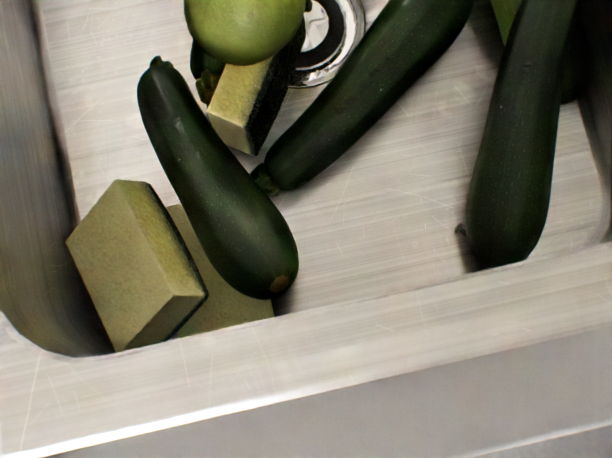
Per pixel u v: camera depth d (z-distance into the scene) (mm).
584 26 684
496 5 679
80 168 700
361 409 499
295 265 599
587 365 502
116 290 632
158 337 635
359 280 683
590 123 702
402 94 683
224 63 681
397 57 666
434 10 667
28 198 608
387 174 698
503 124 640
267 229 595
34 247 597
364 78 665
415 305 506
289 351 502
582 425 497
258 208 604
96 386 499
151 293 612
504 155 639
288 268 594
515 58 636
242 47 600
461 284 508
